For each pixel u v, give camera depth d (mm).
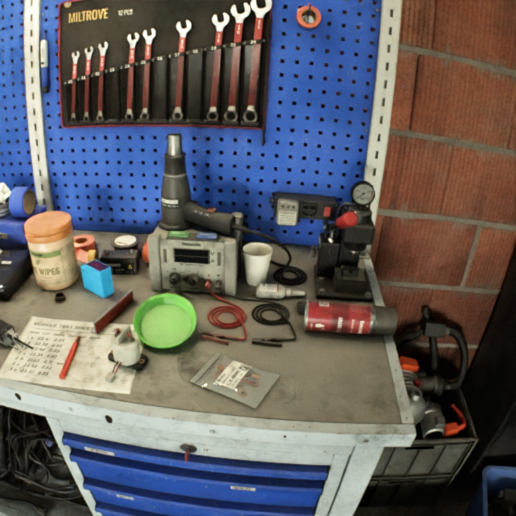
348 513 904
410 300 1439
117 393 771
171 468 854
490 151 1155
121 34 1026
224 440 781
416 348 1545
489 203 1237
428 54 1036
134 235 1222
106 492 911
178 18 1000
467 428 1297
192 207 1025
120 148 1201
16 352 836
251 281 1110
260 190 1239
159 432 787
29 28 1003
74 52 1053
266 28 1003
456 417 1369
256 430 727
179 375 827
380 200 1272
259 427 726
